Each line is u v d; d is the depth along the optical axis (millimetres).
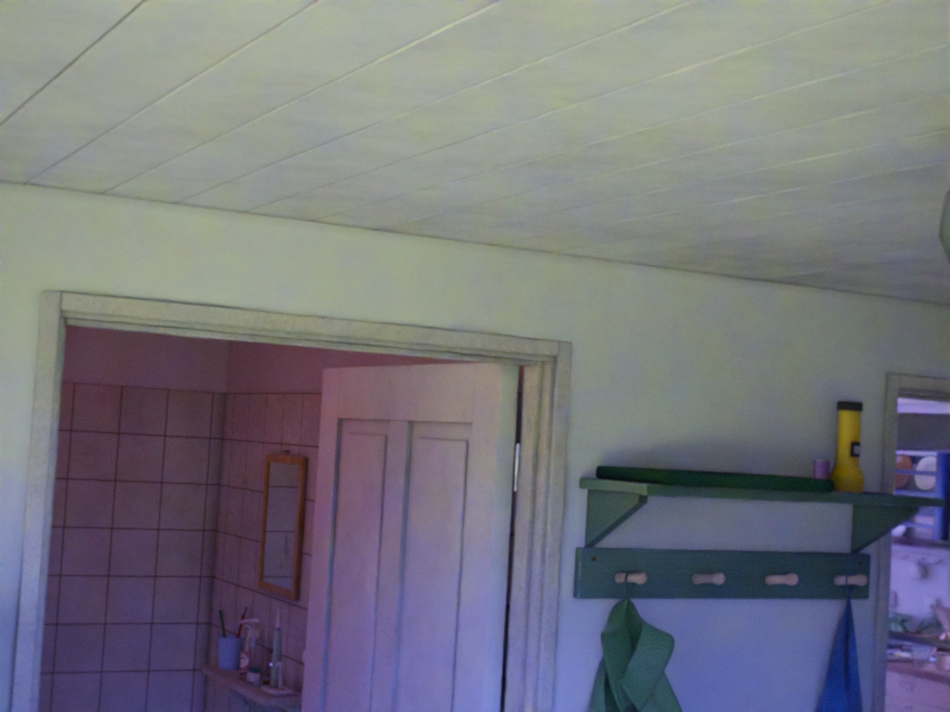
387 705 3146
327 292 2536
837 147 1677
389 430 3275
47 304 2300
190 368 4784
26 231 2299
